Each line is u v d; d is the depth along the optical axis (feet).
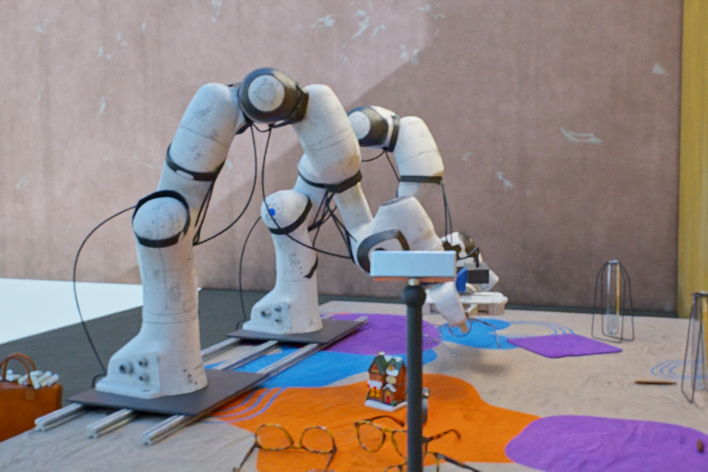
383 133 6.376
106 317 22.422
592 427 4.558
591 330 7.315
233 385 5.218
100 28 28.523
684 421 4.655
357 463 4.027
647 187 22.296
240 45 26.559
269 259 26.749
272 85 4.795
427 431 4.511
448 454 4.142
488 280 5.286
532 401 5.080
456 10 23.868
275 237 6.896
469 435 4.437
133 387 5.083
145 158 28.239
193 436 4.470
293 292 6.937
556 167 23.146
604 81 22.503
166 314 5.014
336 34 25.302
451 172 24.279
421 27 24.291
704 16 13.649
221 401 4.890
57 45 29.257
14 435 11.683
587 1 22.514
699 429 4.511
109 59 28.482
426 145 6.350
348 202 5.500
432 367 5.985
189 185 5.077
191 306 5.104
